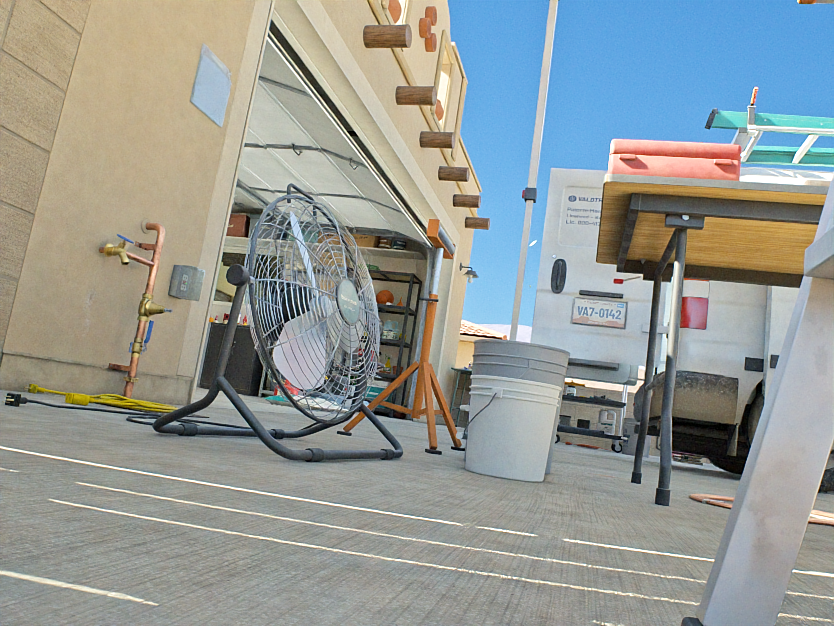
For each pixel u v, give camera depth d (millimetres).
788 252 1798
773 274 2001
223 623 332
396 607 406
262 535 550
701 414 3462
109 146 2179
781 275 1995
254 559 469
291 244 8827
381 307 8383
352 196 6795
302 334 1291
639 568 645
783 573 362
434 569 522
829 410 371
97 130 2118
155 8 2315
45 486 603
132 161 2297
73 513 516
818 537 1148
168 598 356
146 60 2304
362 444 1982
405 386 8338
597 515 1043
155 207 2448
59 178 1987
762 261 1917
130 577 381
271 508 683
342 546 556
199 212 2725
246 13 2893
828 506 2163
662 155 1505
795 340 383
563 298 3927
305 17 3445
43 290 1975
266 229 8886
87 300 2160
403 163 5357
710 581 381
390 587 450
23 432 974
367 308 1743
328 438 2023
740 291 3533
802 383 378
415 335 8436
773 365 3234
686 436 4078
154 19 2317
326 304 1490
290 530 588
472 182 8279
